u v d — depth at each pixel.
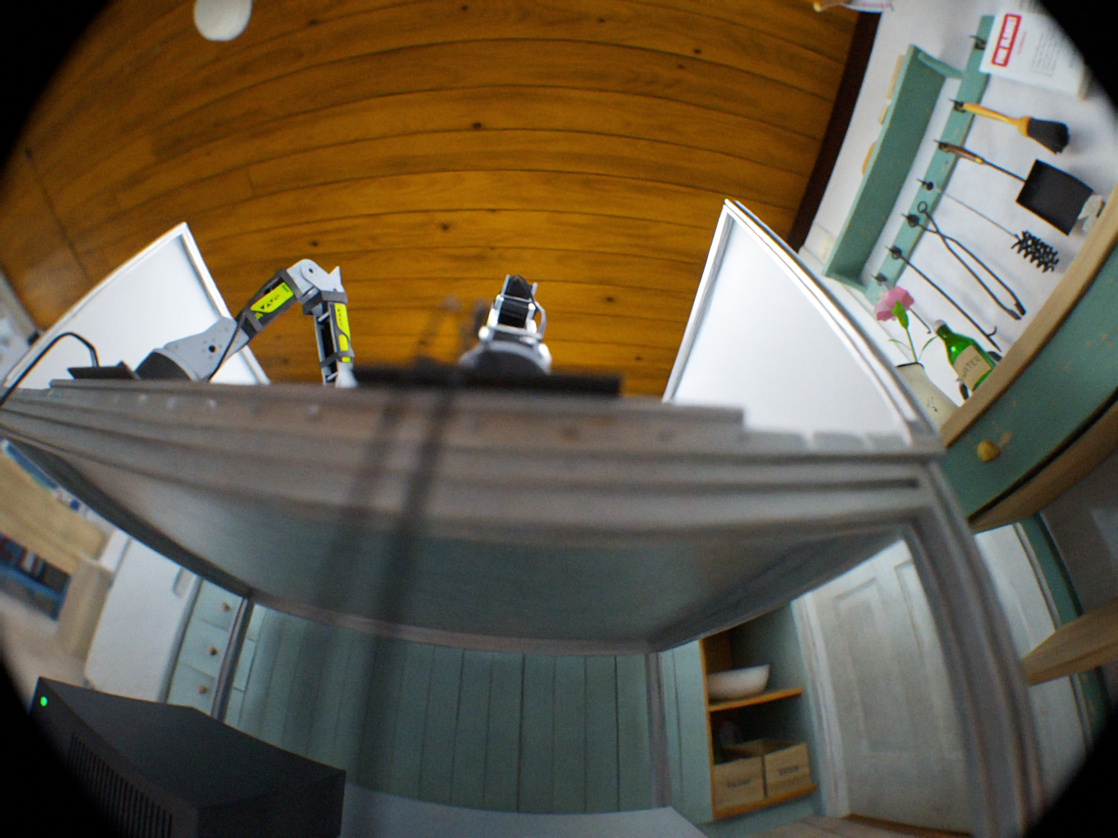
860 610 0.815
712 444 0.199
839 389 0.356
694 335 0.831
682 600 0.491
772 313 0.501
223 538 0.406
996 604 0.131
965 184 0.463
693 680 0.923
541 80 0.898
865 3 0.365
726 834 0.618
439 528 0.190
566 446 0.193
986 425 0.288
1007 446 0.255
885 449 0.205
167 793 0.115
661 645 0.752
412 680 0.867
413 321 1.634
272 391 0.218
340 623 0.808
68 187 0.672
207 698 0.653
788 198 1.152
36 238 0.749
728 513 0.181
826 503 0.186
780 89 0.851
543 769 0.736
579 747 0.785
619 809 0.662
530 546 0.199
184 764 0.177
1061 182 0.228
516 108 0.968
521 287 0.662
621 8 0.713
